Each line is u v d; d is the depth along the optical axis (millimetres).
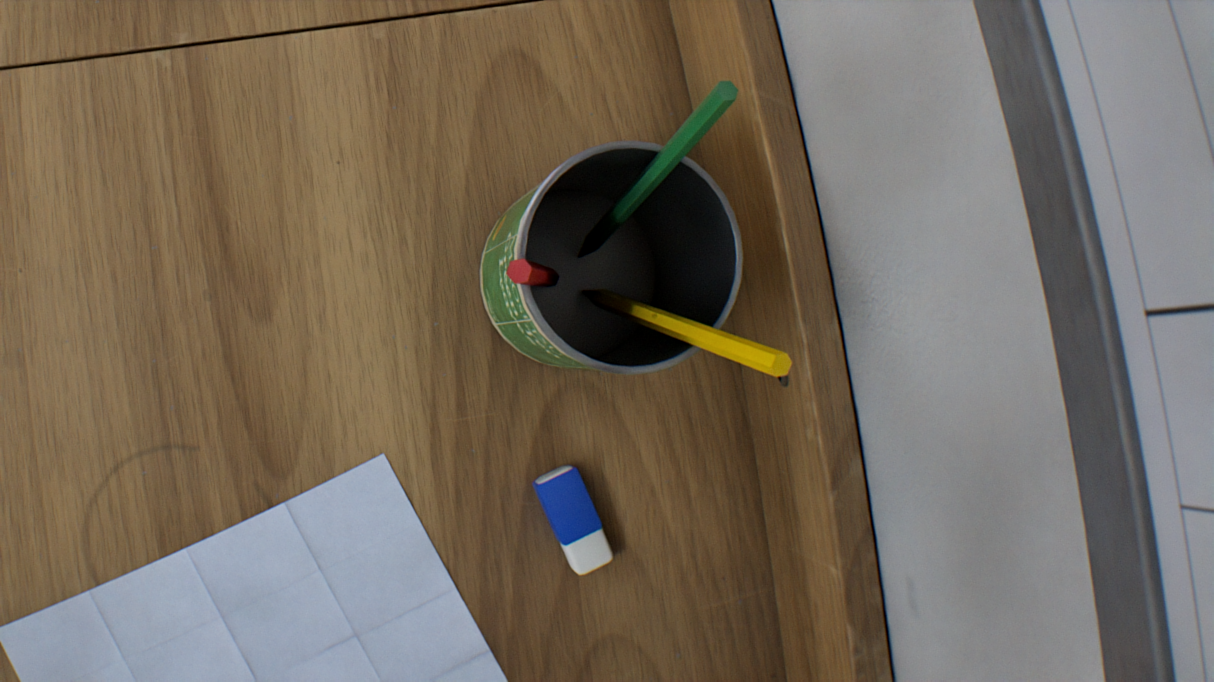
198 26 469
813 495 358
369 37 469
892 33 319
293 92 461
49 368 423
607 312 431
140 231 441
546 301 432
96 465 411
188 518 405
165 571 398
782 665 387
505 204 448
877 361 342
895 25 316
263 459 414
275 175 450
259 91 460
